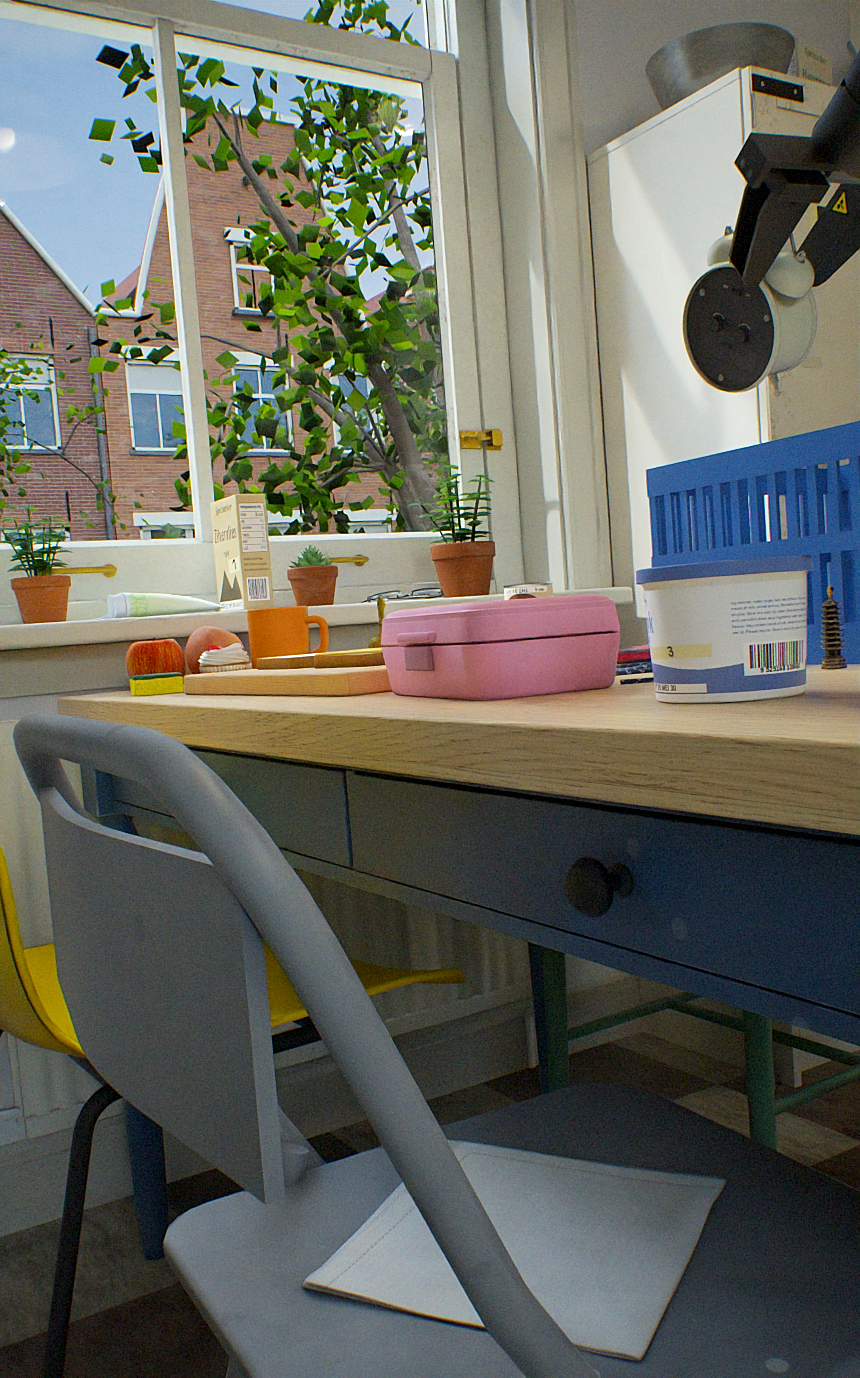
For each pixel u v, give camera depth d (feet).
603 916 2.315
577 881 2.201
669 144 6.669
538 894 2.492
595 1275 2.162
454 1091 6.884
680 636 2.395
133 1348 4.603
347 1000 1.366
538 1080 6.953
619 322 7.157
